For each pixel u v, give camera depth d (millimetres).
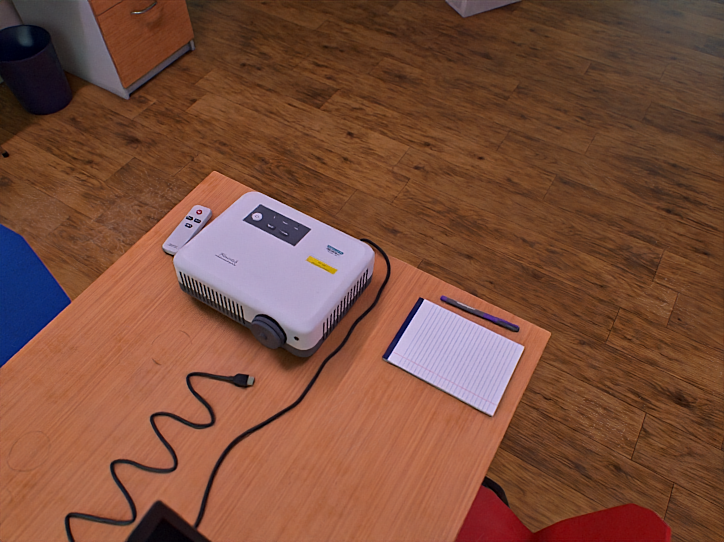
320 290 964
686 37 2860
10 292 1192
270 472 894
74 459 905
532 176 2295
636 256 2062
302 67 2708
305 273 987
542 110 2534
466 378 981
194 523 845
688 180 2285
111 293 1087
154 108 2526
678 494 1583
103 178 2273
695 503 1570
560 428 1688
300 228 1057
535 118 2502
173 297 1082
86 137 2412
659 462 1633
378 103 2557
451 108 2540
